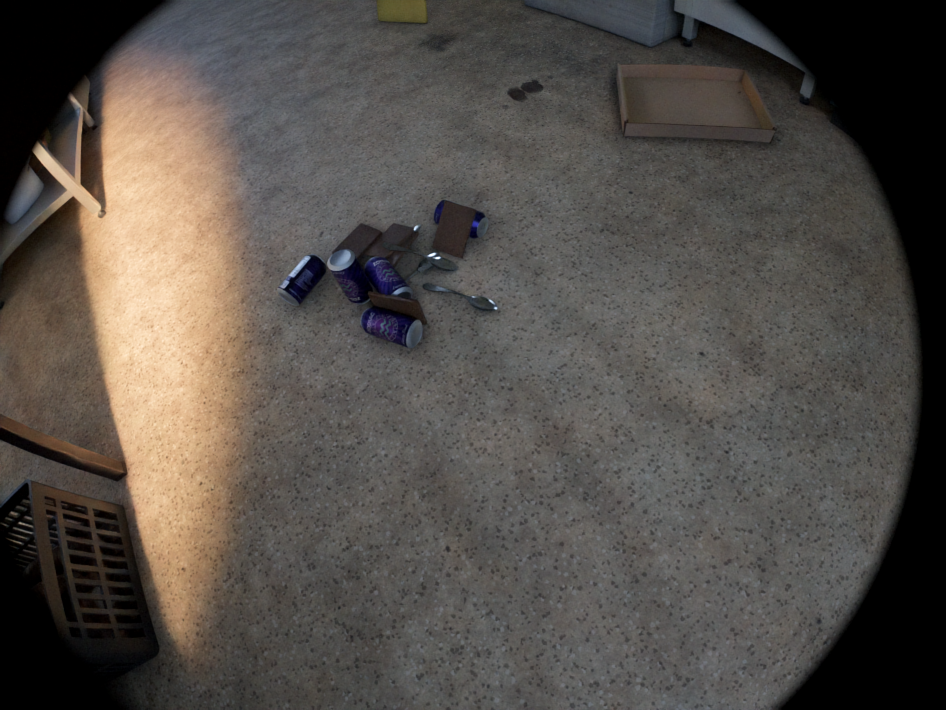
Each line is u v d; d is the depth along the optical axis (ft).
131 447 2.794
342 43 5.164
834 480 1.888
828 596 1.659
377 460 2.416
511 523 2.126
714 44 3.785
